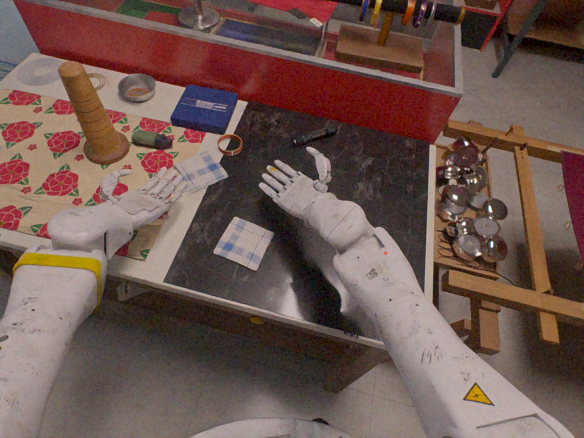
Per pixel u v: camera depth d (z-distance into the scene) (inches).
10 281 44.87
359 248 21.60
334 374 45.93
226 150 35.92
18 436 12.18
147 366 52.15
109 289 50.56
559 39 96.94
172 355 53.22
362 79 35.63
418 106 36.54
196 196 32.79
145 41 38.17
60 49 41.85
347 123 39.43
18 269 18.13
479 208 42.42
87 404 49.00
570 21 102.19
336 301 28.27
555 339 34.86
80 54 41.72
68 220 21.20
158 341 54.13
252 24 52.91
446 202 41.46
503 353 57.23
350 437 36.38
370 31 37.46
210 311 50.00
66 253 19.91
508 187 76.49
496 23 97.18
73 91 28.20
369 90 36.42
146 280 28.18
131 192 27.13
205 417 49.26
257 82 38.92
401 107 37.11
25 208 30.67
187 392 50.74
